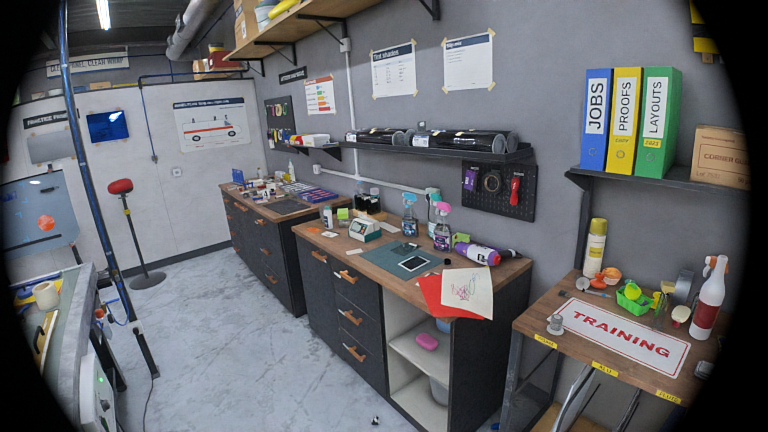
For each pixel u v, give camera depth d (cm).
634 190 116.3
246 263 370.3
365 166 253.9
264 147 425.8
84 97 295.9
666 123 81.0
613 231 125.8
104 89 305.8
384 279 149.8
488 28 147.7
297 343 238.2
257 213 277.3
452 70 170.0
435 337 169.7
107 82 557.3
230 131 397.1
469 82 163.7
